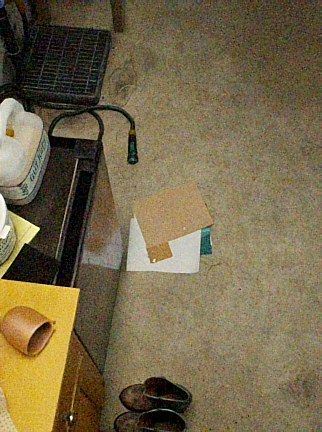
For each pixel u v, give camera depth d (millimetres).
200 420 1936
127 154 2388
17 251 1340
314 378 1988
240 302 2109
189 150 2390
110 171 2355
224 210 2269
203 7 2727
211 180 2328
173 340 2053
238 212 2265
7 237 1268
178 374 2002
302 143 2395
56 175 1434
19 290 1214
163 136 2422
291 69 2560
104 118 2467
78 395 1369
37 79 2473
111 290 1938
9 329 1105
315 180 2319
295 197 2288
